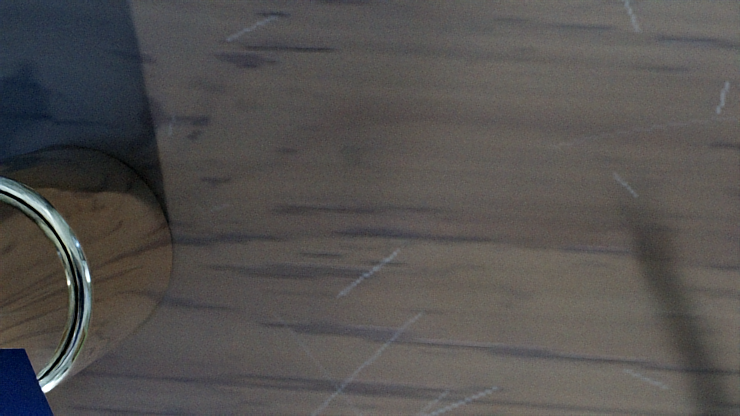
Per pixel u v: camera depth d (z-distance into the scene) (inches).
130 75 5.53
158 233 5.44
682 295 5.27
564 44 5.23
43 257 4.64
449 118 5.33
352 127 5.40
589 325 5.34
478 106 5.31
